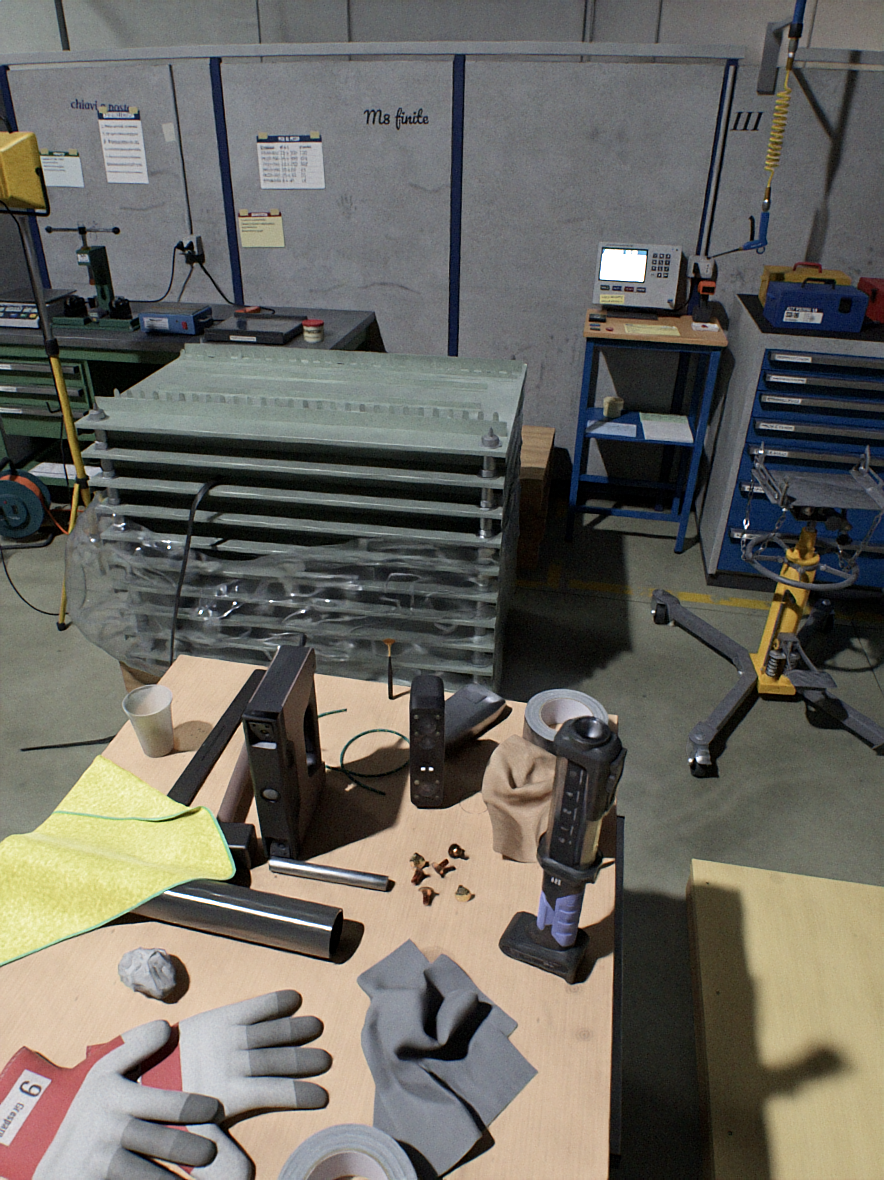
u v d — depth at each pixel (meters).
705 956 1.682
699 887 1.835
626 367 3.510
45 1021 0.802
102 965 0.859
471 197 3.271
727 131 2.970
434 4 5.357
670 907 1.936
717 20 5.080
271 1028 0.773
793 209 3.050
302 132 3.266
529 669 2.759
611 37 5.254
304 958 0.873
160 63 5.897
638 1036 1.659
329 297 3.615
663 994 1.741
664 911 1.927
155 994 0.810
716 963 1.667
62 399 2.651
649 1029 1.672
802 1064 1.480
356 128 3.218
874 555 3.003
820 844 2.103
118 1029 0.798
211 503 2.235
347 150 3.270
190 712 1.226
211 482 2.124
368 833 1.027
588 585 3.243
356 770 1.124
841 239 3.069
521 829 1.032
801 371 2.710
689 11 5.086
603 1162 0.698
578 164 3.126
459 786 1.100
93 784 1.087
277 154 3.327
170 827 0.989
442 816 1.053
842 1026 1.544
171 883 0.890
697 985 1.676
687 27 5.135
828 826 2.157
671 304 3.211
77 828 1.021
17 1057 0.748
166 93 3.286
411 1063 0.735
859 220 3.021
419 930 0.905
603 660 2.807
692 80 2.895
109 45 5.895
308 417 2.061
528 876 0.971
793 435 2.831
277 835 0.957
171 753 1.148
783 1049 1.506
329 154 3.292
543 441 3.444
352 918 0.918
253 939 0.867
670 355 3.444
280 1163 0.695
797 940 1.713
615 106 2.993
